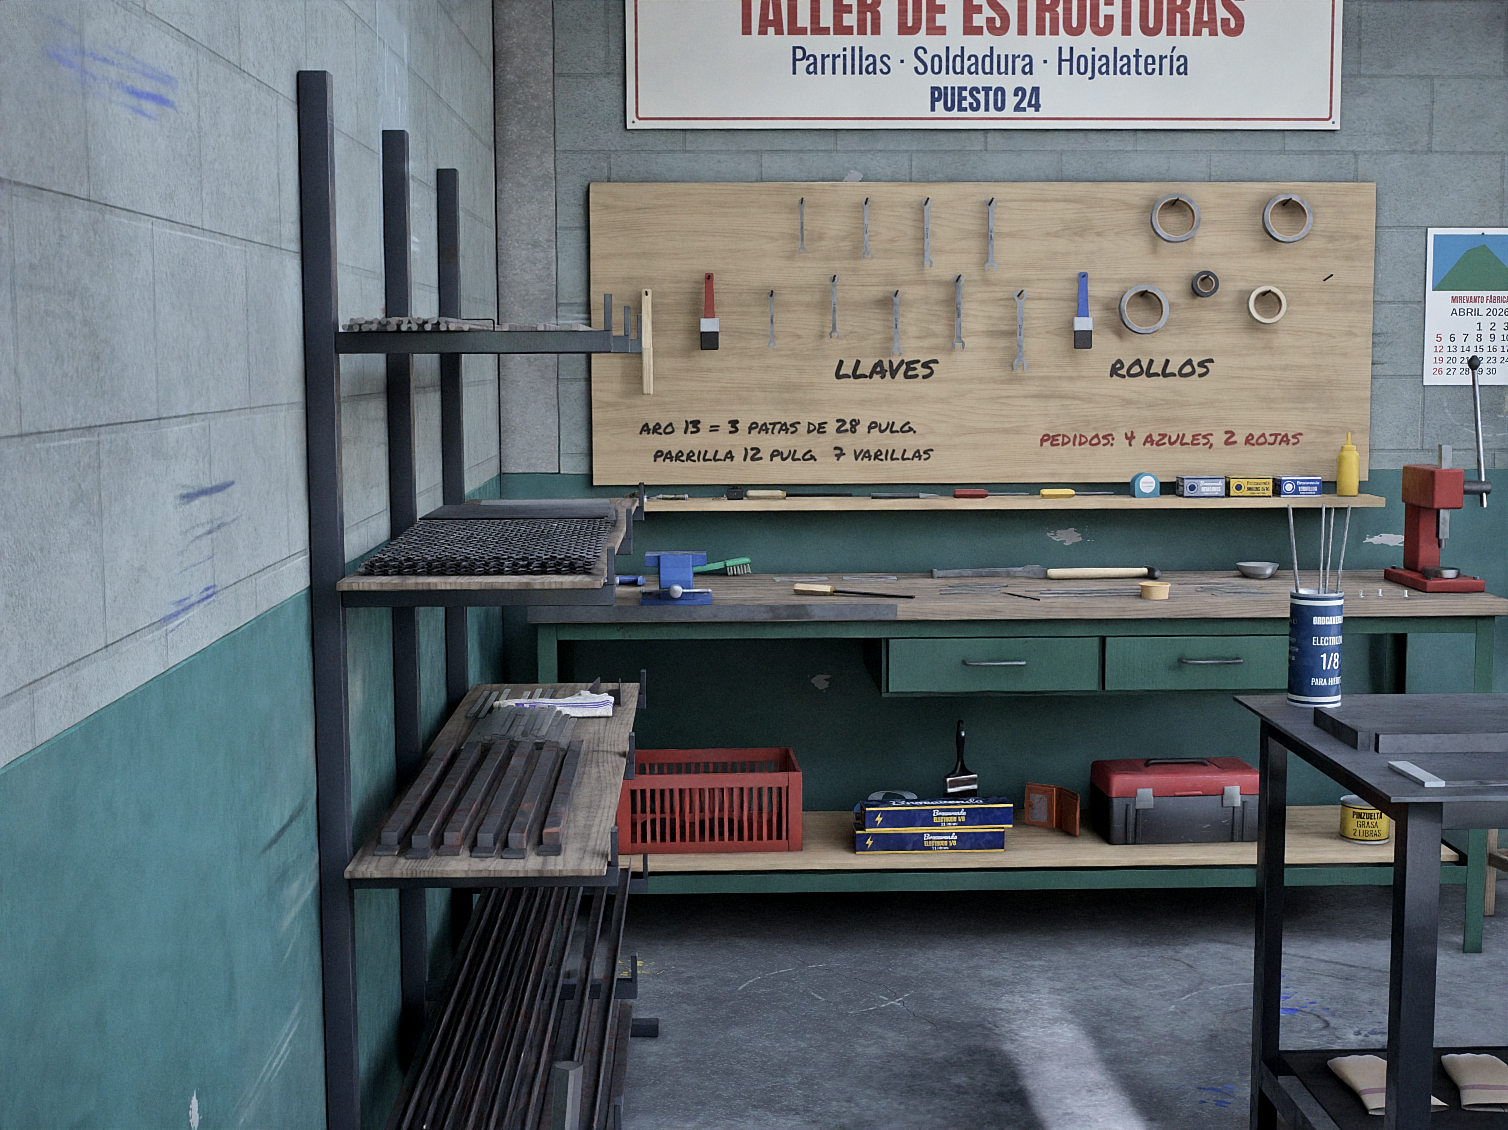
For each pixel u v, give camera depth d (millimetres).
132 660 1855
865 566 5308
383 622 3322
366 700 3148
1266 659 4694
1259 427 5276
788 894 5346
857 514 5292
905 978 4621
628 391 5220
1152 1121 3748
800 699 5343
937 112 5170
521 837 2791
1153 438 5272
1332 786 5410
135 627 1866
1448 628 4698
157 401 1947
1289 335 5252
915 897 5311
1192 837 4923
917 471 5264
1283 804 3517
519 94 5148
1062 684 4687
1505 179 5242
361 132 3133
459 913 4186
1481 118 5223
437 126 4044
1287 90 5188
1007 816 4851
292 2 2603
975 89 5166
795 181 5192
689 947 4870
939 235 5198
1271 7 5164
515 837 2791
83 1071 1696
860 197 5181
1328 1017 4330
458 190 4050
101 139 1767
